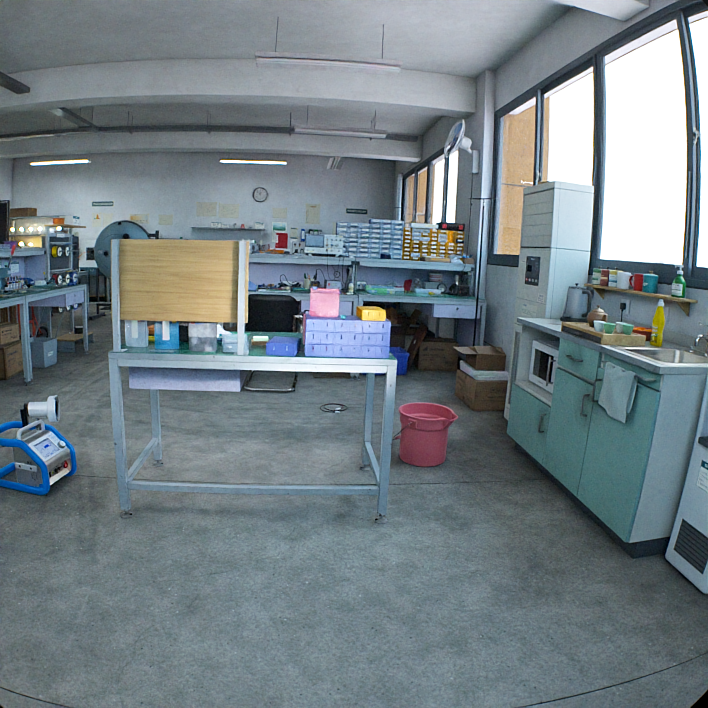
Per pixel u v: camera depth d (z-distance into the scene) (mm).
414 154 8068
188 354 2026
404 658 1413
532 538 2120
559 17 3385
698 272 2247
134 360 2008
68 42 4005
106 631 1408
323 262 5009
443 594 1738
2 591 1484
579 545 2048
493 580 1820
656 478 1842
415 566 1914
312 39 4321
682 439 1823
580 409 2337
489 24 3726
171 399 3911
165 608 1566
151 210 10161
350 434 3369
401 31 4050
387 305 9033
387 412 2152
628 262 2810
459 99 5123
